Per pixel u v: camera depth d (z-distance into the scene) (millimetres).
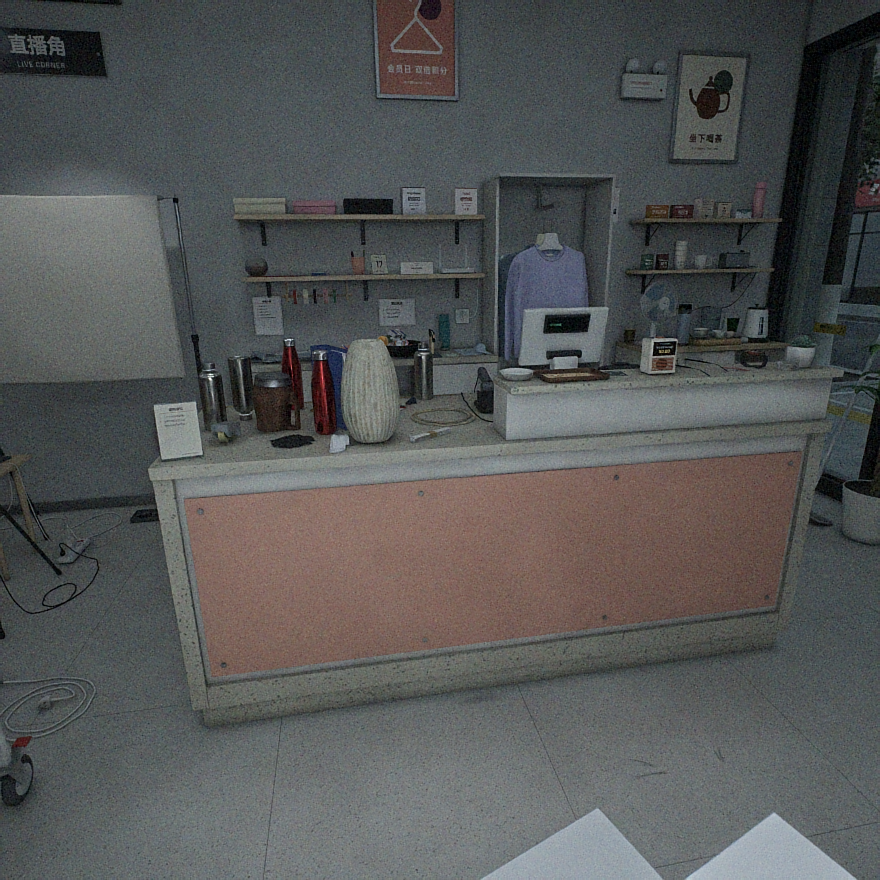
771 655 2125
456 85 3203
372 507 1694
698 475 1865
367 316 3497
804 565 2749
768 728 1793
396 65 3130
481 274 3329
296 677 1808
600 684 1991
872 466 3264
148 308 2984
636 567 1927
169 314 3016
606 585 1927
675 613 2015
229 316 3357
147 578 2720
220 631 1723
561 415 1724
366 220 3222
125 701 1945
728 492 1906
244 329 3392
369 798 1577
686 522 1911
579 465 1789
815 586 2571
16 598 2569
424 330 3583
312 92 3103
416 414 2032
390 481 1692
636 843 1444
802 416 1879
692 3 3312
